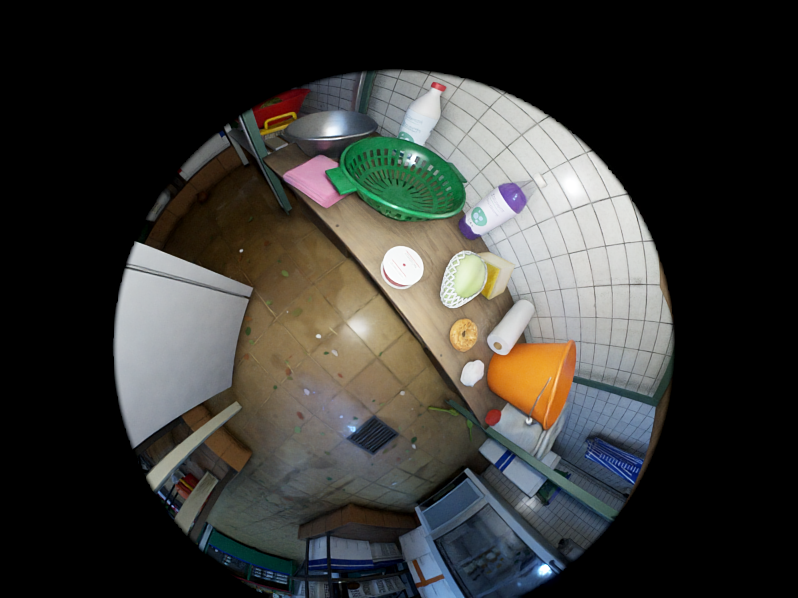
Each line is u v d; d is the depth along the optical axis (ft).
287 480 1.742
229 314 1.023
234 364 1.337
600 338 0.610
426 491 2.825
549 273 0.817
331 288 1.622
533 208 0.547
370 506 2.394
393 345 1.964
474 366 1.139
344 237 0.794
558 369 0.630
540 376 0.766
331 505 2.091
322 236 1.462
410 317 1.013
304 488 1.860
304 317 1.579
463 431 2.709
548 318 1.097
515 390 0.981
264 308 1.398
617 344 0.441
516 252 0.963
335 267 1.591
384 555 1.809
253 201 0.978
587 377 0.887
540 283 0.959
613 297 0.363
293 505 1.824
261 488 1.573
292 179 0.508
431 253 0.985
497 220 0.714
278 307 1.457
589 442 0.906
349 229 0.791
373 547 2.017
